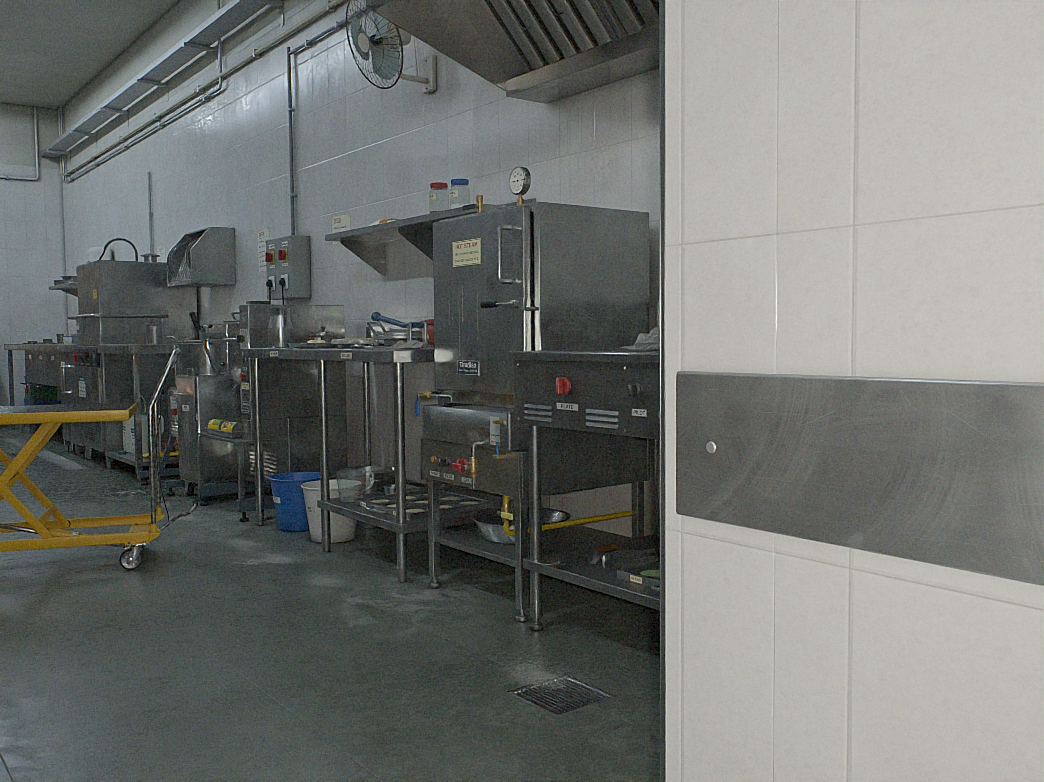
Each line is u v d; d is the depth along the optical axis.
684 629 0.997
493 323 3.107
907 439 0.774
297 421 4.827
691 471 0.965
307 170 5.508
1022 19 0.698
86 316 6.630
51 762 2.038
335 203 5.243
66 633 2.933
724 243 0.931
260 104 6.012
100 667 2.626
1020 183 0.705
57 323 10.543
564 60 3.341
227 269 6.442
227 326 5.126
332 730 2.190
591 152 3.550
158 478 4.116
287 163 5.725
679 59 0.968
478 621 3.014
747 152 0.904
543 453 3.002
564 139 3.670
